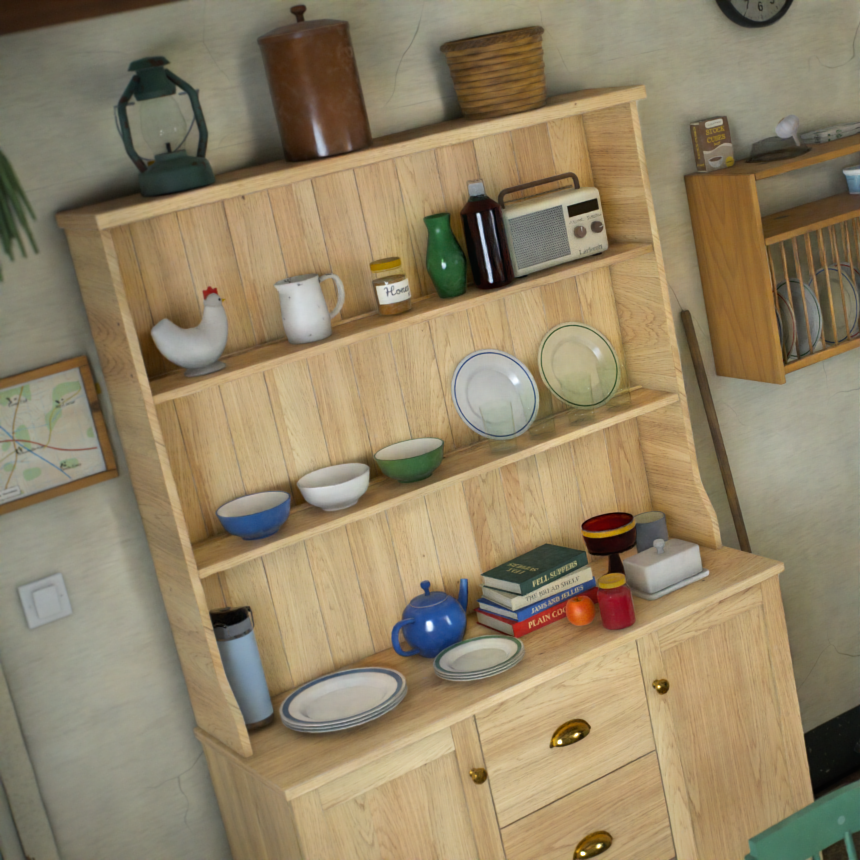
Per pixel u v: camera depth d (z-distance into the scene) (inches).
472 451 141.30
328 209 133.39
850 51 165.86
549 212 139.59
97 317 121.58
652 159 152.95
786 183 163.13
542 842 133.63
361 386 137.11
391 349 138.36
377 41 135.06
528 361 146.57
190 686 130.95
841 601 174.69
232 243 129.00
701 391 157.66
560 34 145.45
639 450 155.12
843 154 154.05
